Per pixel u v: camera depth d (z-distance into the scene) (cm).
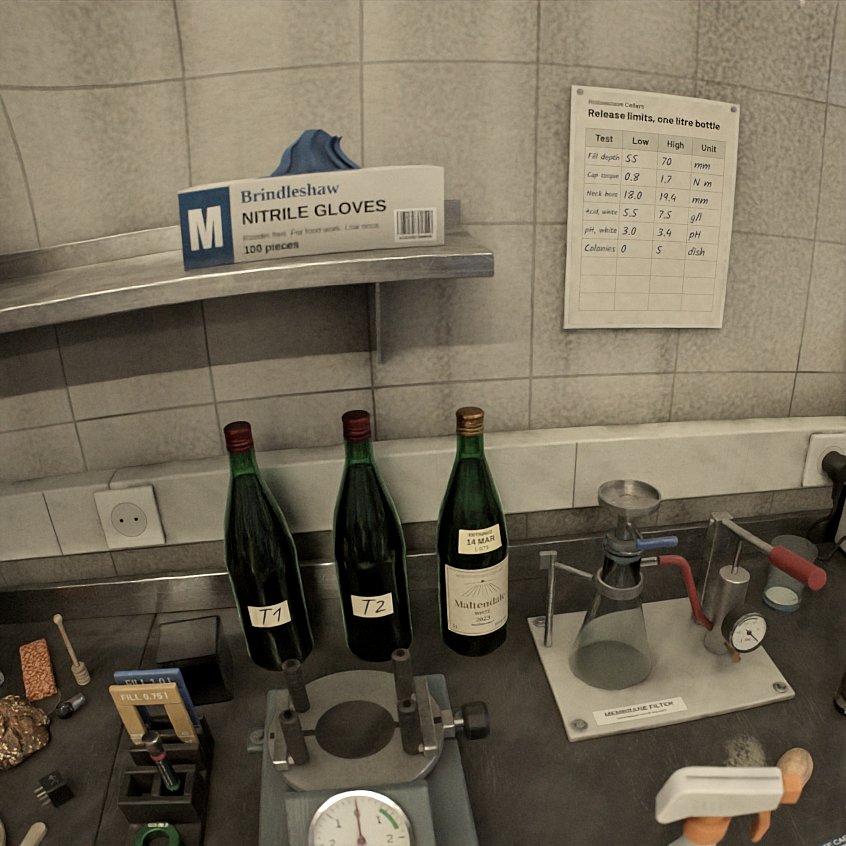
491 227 77.8
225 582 92.2
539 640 89.0
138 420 79.8
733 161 77.9
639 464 92.6
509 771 71.6
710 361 92.7
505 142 72.7
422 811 55.5
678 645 88.3
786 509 109.0
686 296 86.4
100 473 80.1
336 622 92.6
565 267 82.1
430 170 57.0
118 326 73.2
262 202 54.4
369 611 81.5
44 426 76.7
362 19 61.8
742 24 68.8
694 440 92.5
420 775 61.9
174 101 61.8
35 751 67.6
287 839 56.5
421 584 99.1
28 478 79.4
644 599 98.5
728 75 72.2
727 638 79.1
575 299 83.9
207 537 84.7
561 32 66.6
